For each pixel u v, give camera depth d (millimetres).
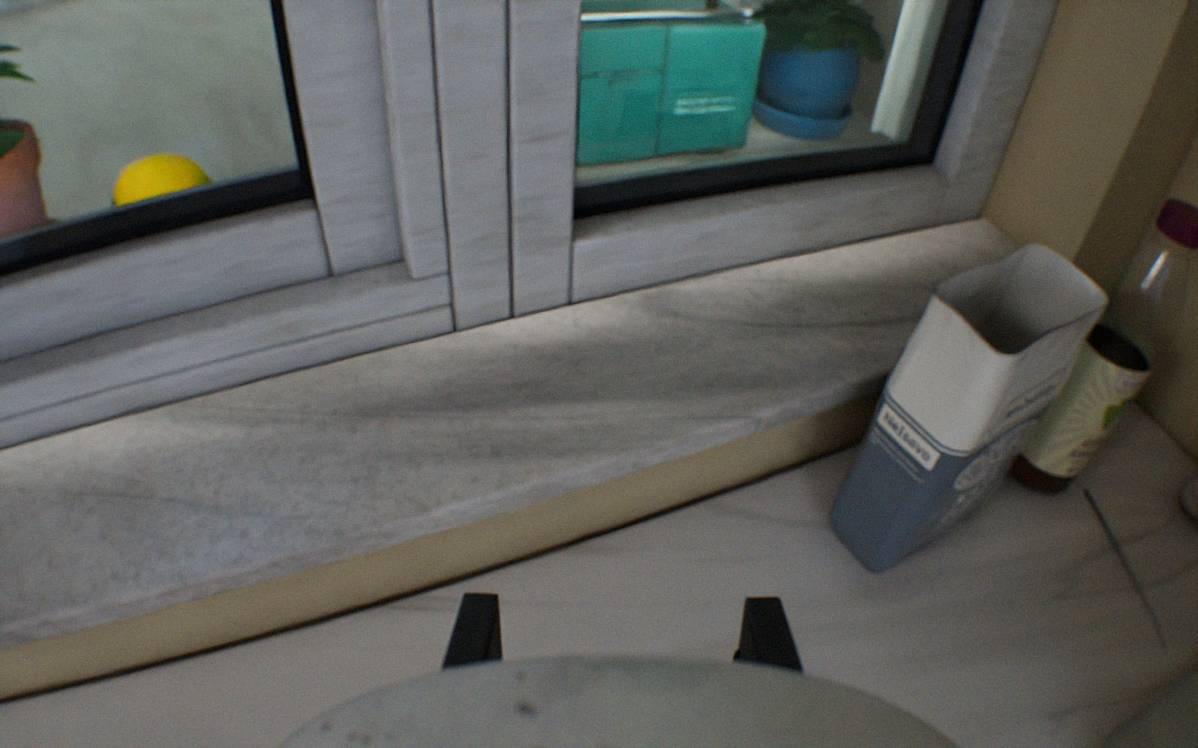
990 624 416
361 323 401
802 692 53
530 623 412
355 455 358
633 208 452
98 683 358
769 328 445
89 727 338
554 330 434
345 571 389
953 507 407
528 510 418
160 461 347
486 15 312
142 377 361
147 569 301
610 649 403
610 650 402
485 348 420
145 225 348
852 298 473
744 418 391
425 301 409
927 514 390
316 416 376
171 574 301
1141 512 481
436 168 356
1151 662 389
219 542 315
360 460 356
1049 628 412
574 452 367
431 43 311
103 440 353
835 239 516
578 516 444
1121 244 520
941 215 549
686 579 438
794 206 476
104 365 345
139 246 344
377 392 391
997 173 544
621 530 463
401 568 408
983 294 379
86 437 354
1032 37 453
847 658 401
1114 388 412
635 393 399
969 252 527
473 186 372
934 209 540
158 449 352
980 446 356
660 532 463
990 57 454
